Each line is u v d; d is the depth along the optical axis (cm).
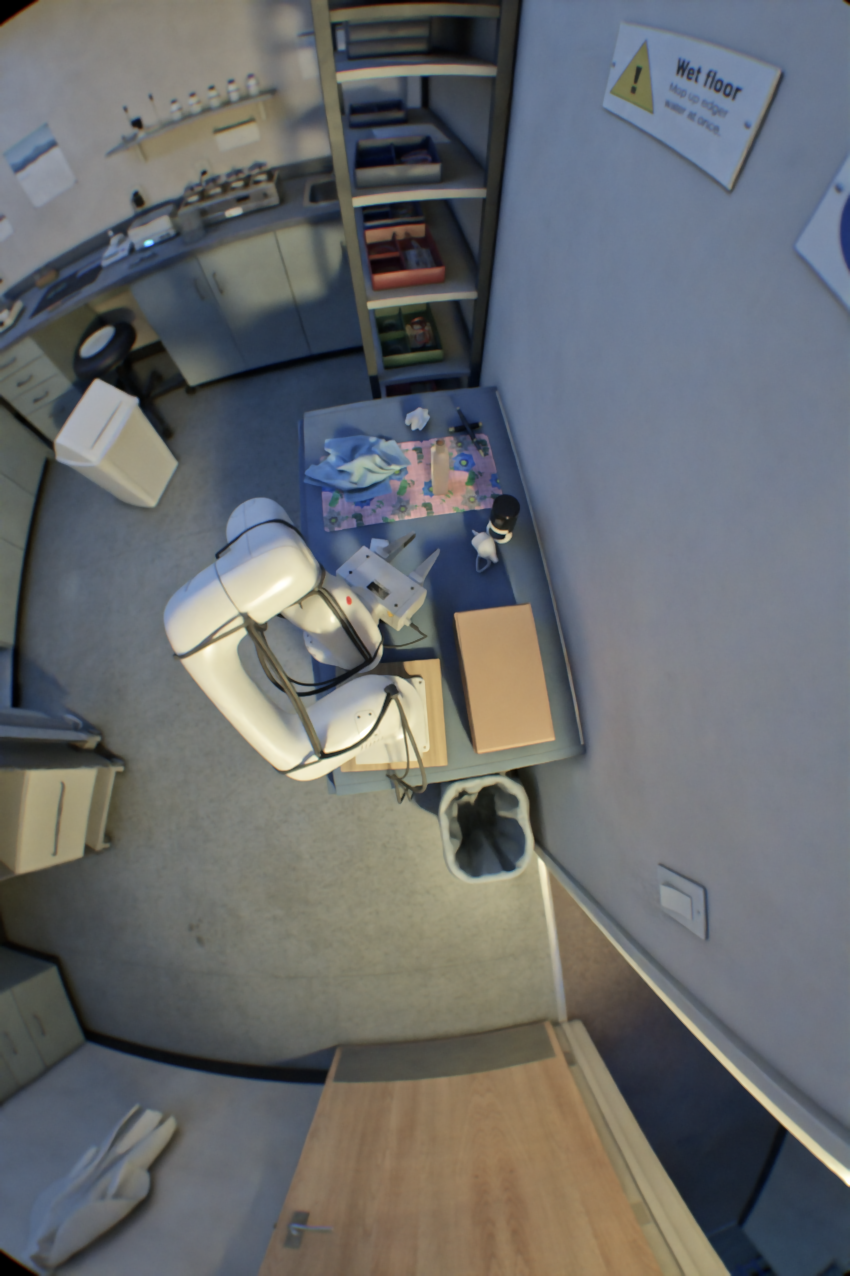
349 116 61.2
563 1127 75.2
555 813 104.1
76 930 139.1
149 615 173.3
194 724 163.6
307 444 89.3
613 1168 54.7
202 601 37.5
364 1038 135.6
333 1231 37.5
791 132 8.0
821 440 19.1
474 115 48.9
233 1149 73.5
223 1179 56.7
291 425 194.3
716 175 15.8
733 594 31.9
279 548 38.8
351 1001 139.9
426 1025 137.8
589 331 44.9
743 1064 23.7
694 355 28.7
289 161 118.3
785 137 8.7
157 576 177.3
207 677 39.7
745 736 32.1
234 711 41.9
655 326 32.3
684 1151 109.0
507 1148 70.4
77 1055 100.5
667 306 29.4
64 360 144.1
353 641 55.6
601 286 38.5
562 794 95.7
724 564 32.4
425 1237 37.2
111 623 172.4
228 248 120.6
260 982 140.3
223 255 123.0
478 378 109.6
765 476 25.2
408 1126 84.5
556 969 143.5
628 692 55.9
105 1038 122.5
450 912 149.6
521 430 82.6
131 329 143.7
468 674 70.2
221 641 39.6
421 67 27.6
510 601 82.0
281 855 153.4
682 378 31.4
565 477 65.3
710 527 33.4
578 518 63.6
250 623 39.2
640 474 43.2
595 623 64.3
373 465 83.8
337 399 197.7
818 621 22.7
